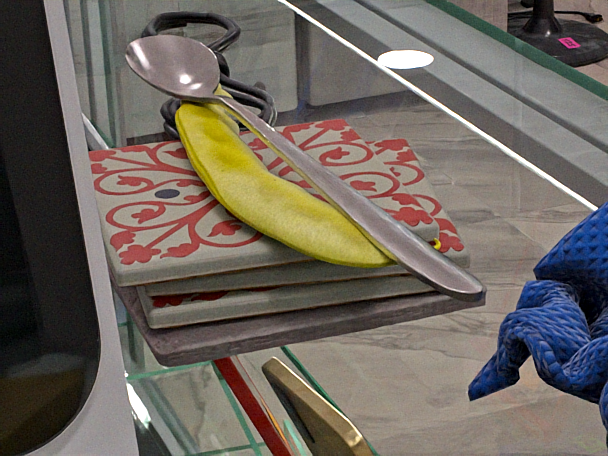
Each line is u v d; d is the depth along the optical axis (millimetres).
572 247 422
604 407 373
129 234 441
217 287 438
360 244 416
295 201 435
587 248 421
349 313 444
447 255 442
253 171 454
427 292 453
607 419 373
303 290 442
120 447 347
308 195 440
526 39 3705
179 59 535
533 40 3696
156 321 435
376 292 446
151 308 436
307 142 499
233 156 466
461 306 455
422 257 402
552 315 406
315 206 432
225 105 490
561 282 429
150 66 530
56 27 320
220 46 679
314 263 439
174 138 593
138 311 454
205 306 437
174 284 436
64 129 322
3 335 321
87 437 342
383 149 512
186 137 483
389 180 468
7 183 315
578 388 385
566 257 423
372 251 413
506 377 409
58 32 320
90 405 341
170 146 501
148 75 526
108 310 339
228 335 435
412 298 450
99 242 335
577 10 4033
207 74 528
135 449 350
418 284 448
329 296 443
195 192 466
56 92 318
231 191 444
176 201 461
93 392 340
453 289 387
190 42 537
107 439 345
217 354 435
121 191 470
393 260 412
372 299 450
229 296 439
